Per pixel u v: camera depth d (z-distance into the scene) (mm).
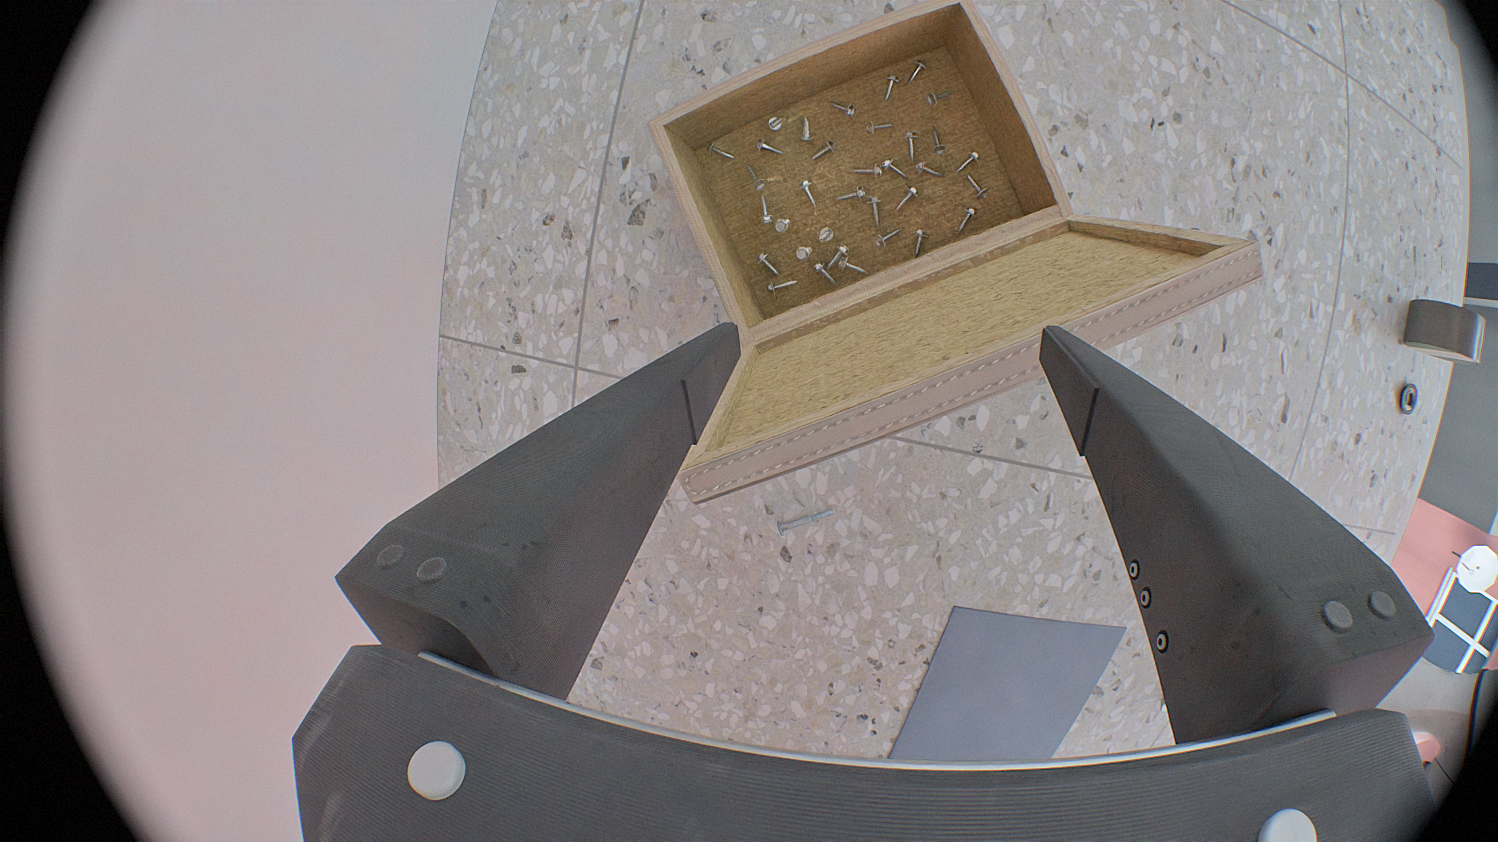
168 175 172
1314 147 322
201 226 209
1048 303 211
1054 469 429
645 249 449
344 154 319
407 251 426
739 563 491
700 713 539
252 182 241
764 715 526
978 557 454
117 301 154
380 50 313
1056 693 466
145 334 180
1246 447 392
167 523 203
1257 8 304
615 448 90
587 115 434
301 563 338
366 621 61
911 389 178
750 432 228
